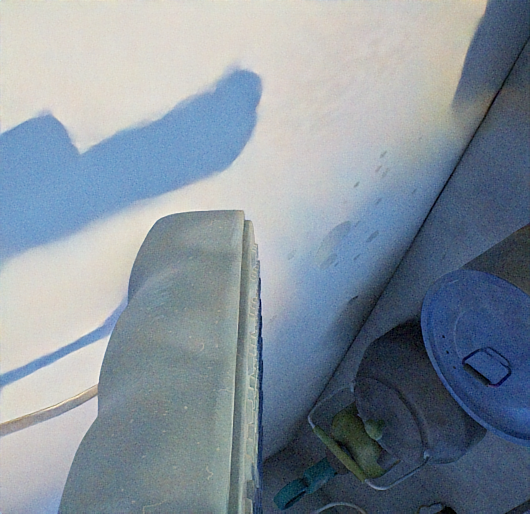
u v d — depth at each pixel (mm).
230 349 77
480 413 399
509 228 442
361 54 273
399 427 545
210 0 198
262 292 418
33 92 183
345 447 683
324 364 698
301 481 804
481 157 437
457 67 339
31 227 229
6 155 195
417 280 557
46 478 444
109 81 198
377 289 590
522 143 403
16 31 164
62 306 283
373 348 584
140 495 59
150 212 269
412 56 301
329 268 463
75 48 180
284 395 697
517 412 371
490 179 439
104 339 333
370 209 422
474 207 463
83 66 187
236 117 255
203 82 226
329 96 284
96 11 175
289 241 381
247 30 219
